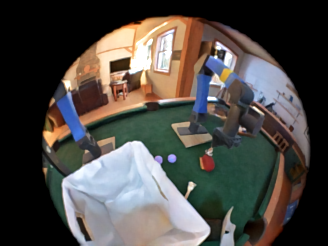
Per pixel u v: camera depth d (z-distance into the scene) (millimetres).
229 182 405
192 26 600
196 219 132
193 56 1187
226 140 311
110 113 595
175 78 1783
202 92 391
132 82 2995
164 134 566
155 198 261
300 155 881
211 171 437
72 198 113
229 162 487
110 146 423
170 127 618
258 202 329
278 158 529
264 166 500
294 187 943
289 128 1259
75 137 233
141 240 203
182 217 149
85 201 155
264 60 988
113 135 512
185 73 1460
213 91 2321
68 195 101
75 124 214
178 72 1499
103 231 145
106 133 516
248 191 374
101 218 183
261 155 573
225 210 314
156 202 274
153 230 234
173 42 1195
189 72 1449
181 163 448
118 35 1795
